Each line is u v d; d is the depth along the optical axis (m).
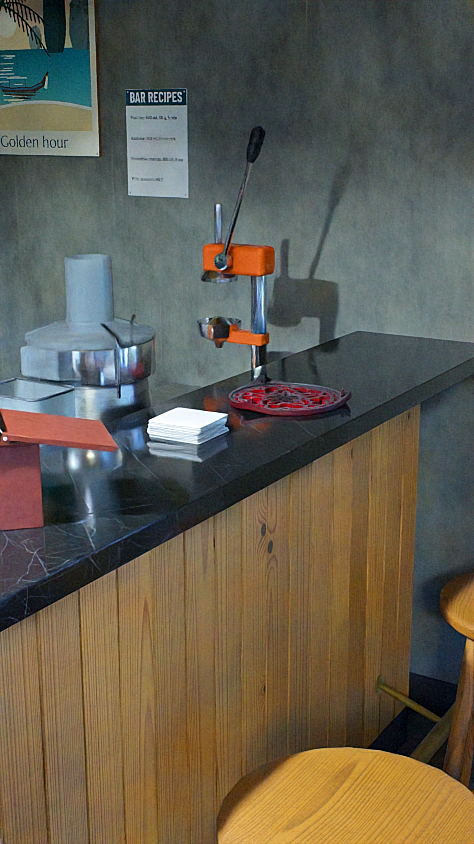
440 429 2.963
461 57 2.716
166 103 3.171
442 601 2.090
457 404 2.923
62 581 1.384
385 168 2.880
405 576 2.879
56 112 3.367
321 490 2.393
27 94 3.409
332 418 2.052
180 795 2.059
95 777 1.819
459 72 2.727
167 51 3.137
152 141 3.223
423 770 1.541
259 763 2.314
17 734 1.637
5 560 1.405
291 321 3.124
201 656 2.055
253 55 3.002
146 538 1.529
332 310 3.050
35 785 1.689
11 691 1.612
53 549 1.440
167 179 3.226
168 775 2.014
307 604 2.408
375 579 2.712
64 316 3.546
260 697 2.278
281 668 2.345
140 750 1.924
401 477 2.768
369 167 2.902
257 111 3.033
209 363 3.299
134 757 1.911
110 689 1.822
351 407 2.129
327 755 1.578
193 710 2.057
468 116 2.740
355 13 2.830
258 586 2.207
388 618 2.820
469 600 2.079
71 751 1.754
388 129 2.853
